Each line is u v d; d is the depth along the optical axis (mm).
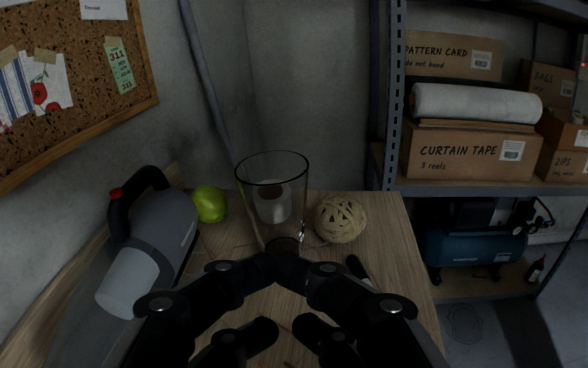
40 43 212
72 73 271
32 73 210
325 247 375
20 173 207
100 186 349
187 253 371
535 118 598
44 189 251
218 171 781
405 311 67
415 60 822
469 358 815
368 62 964
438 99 653
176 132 556
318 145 1199
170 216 324
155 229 295
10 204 202
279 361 234
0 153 183
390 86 611
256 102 1139
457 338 910
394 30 537
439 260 978
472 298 982
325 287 91
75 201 301
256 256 113
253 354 105
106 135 357
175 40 518
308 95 1084
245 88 995
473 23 781
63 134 270
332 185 1299
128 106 390
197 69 627
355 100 1058
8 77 179
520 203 883
